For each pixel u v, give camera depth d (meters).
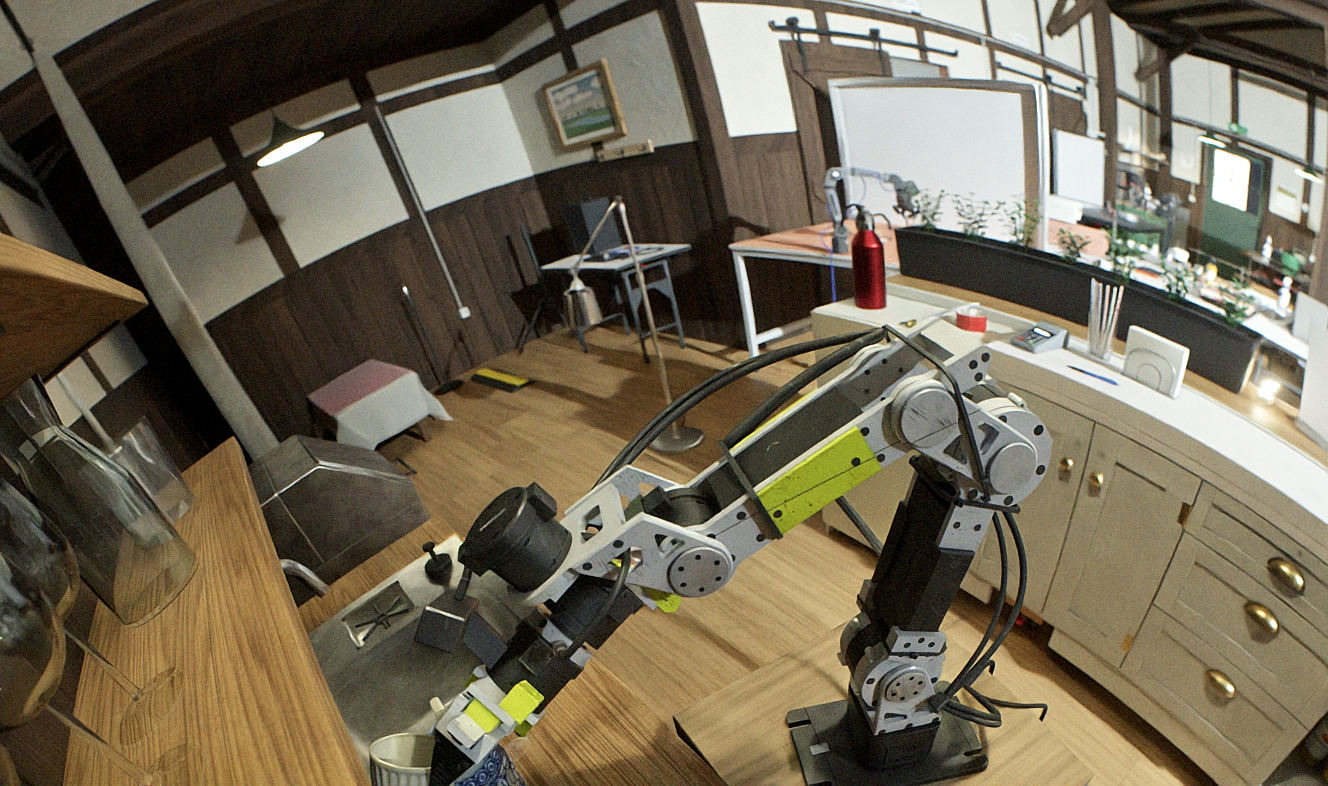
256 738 0.311
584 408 3.236
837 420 0.327
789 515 0.363
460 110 2.638
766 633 1.915
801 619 1.910
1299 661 0.746
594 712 0.721
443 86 2.427
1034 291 1.081
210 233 2.512
